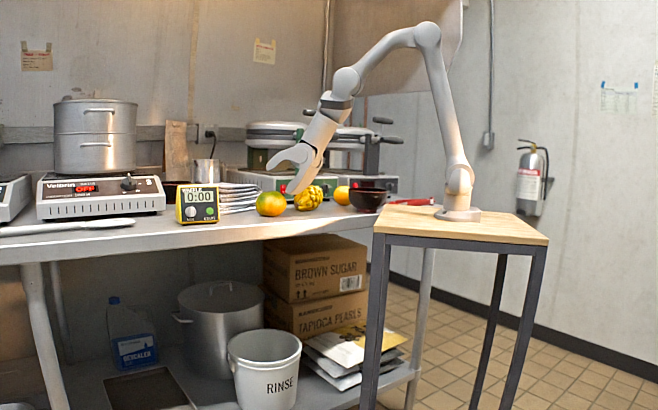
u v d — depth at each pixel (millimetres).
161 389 1155
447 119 878
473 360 1971
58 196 804
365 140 1405
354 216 1083
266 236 931
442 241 781
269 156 1729
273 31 1619
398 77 1491
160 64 1370
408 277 3077
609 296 1816
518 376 792
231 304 1342
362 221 1103
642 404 1442
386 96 3121
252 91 1622
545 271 2145
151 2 1289
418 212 998
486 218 952
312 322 1535
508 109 2260
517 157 2248
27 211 933
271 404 1141
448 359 1990
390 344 1424
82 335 1354
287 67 1696
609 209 1802
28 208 980
